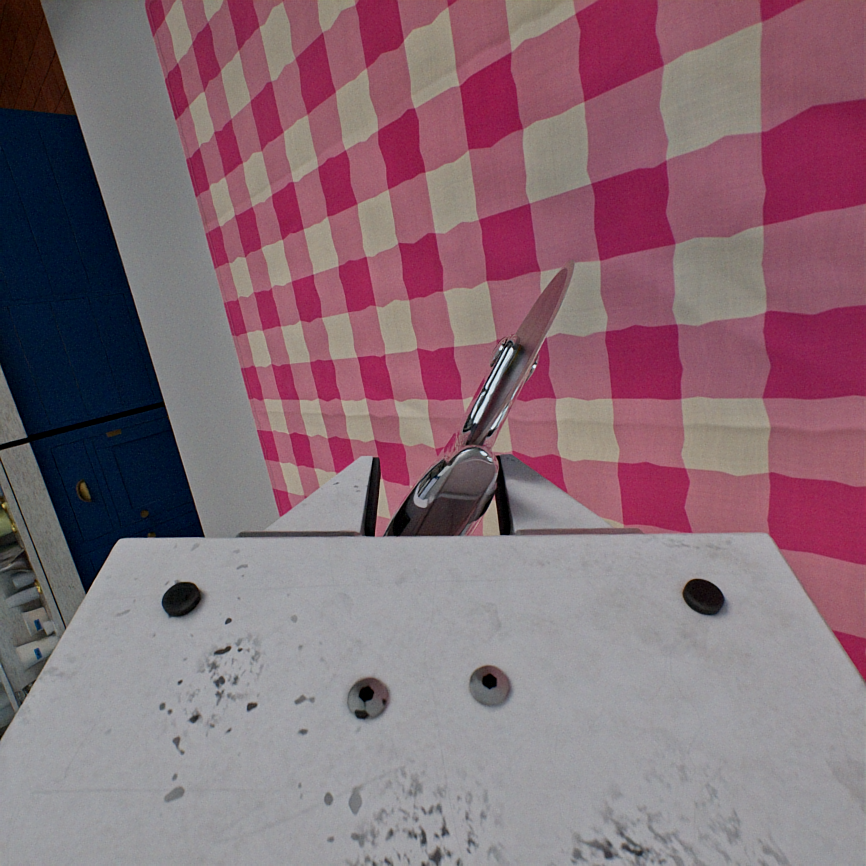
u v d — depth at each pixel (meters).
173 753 0.072
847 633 0.223
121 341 2.324
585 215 0.250
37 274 2.111
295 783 0.069
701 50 0.201
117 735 0.074
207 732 0.074
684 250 0.225
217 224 0.500
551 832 0.064
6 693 2.520
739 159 0.202
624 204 0.236
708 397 0.235
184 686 0.079
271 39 0.371
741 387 0.224
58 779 0.070
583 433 0.285
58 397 2.171
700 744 0.070
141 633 0.086
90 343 2.243
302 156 0.384
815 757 0.069
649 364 0.249
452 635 0.084
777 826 0.063
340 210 0.372
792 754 0.069
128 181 0.619
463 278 0.313
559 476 0.305
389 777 0.069
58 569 2.151
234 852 0.063
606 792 0.067
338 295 0.401
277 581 0.093
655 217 0.229
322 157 0.369
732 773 0.068
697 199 0.216
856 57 0.174
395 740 0.072
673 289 0.232
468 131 0.282
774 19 0.185
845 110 0.179
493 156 0.276
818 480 0.214
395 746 0.071
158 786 0.069
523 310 0.290
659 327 0.241
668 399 0.248
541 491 0.139
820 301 0.197
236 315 0.525
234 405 0.591
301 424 0.496
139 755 0.072
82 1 0.564
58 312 2.162
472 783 0.068
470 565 0.094
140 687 0.079
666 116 0.215
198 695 0.078
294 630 0.085
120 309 2.318
